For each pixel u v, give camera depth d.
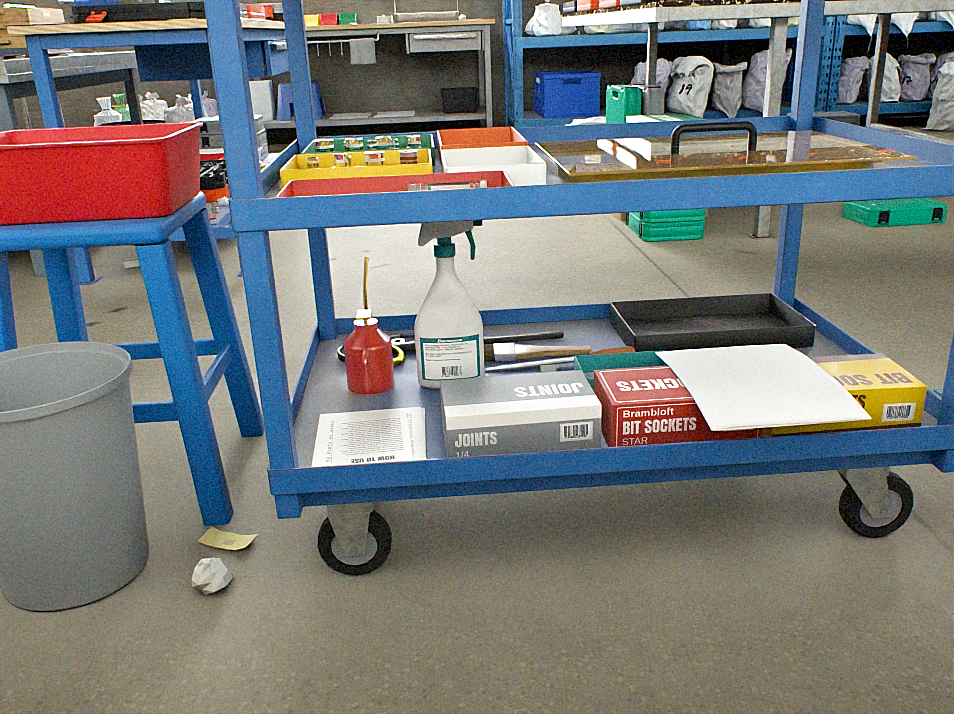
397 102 5.791
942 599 1.057
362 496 1.075
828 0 2.497
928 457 1.116
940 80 5.167
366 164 1.130
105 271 2.734
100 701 0.945
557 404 1.074
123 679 0.976
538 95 5.434
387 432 1.161
